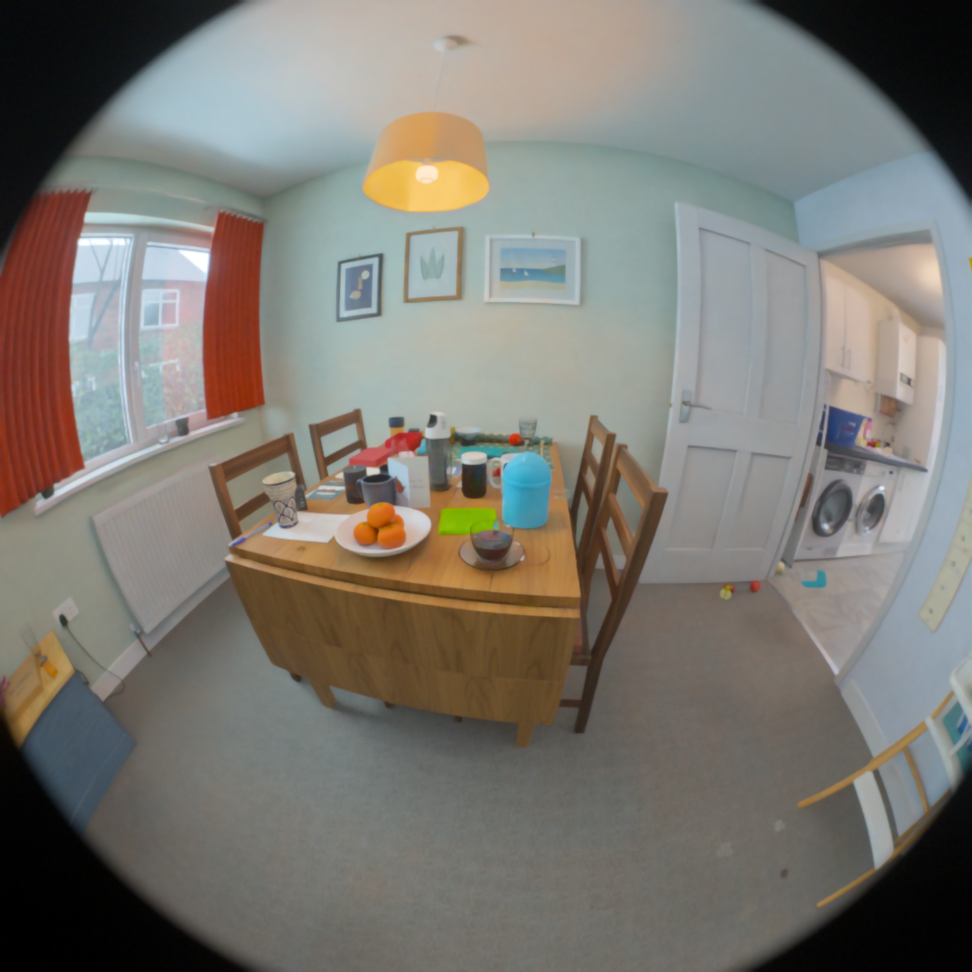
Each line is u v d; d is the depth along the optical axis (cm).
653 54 36.2
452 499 100.6
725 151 84.0
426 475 91.6
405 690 73.1
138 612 86.7
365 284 152.6
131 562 87.3
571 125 97.4
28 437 29.9
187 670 93.2
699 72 37.3
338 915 25.8
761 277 113.0
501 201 131.5
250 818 47.3
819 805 38.0
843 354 145.9
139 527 93.7
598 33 31.9
